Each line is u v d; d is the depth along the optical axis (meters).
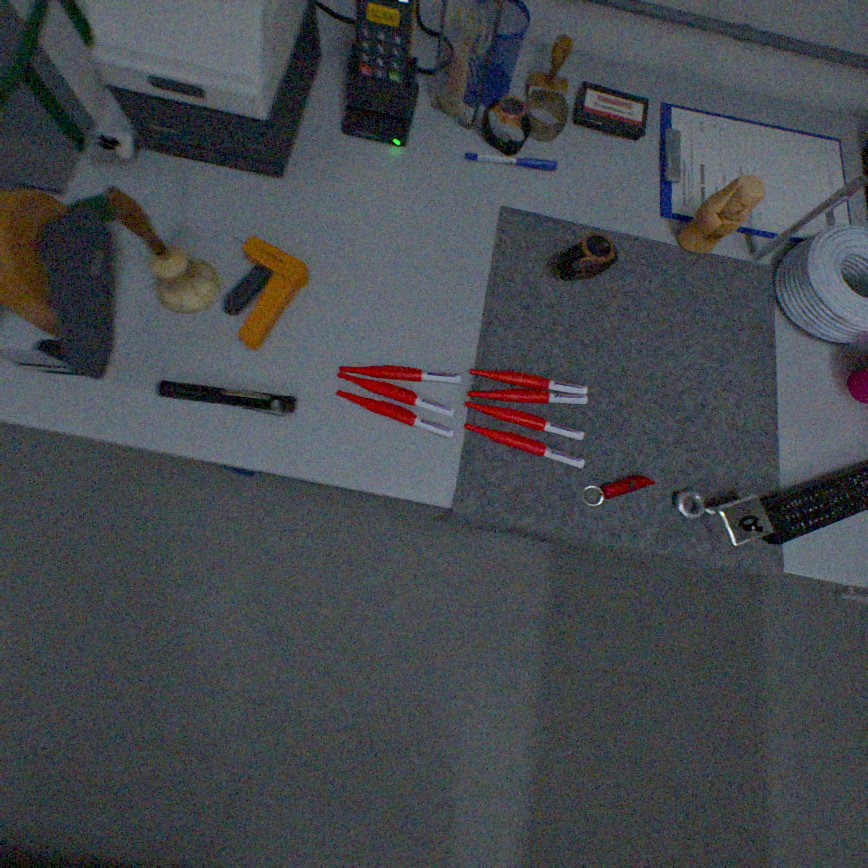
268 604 1.245
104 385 0.502
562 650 1.285
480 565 1.323
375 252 0.575
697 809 1.214
